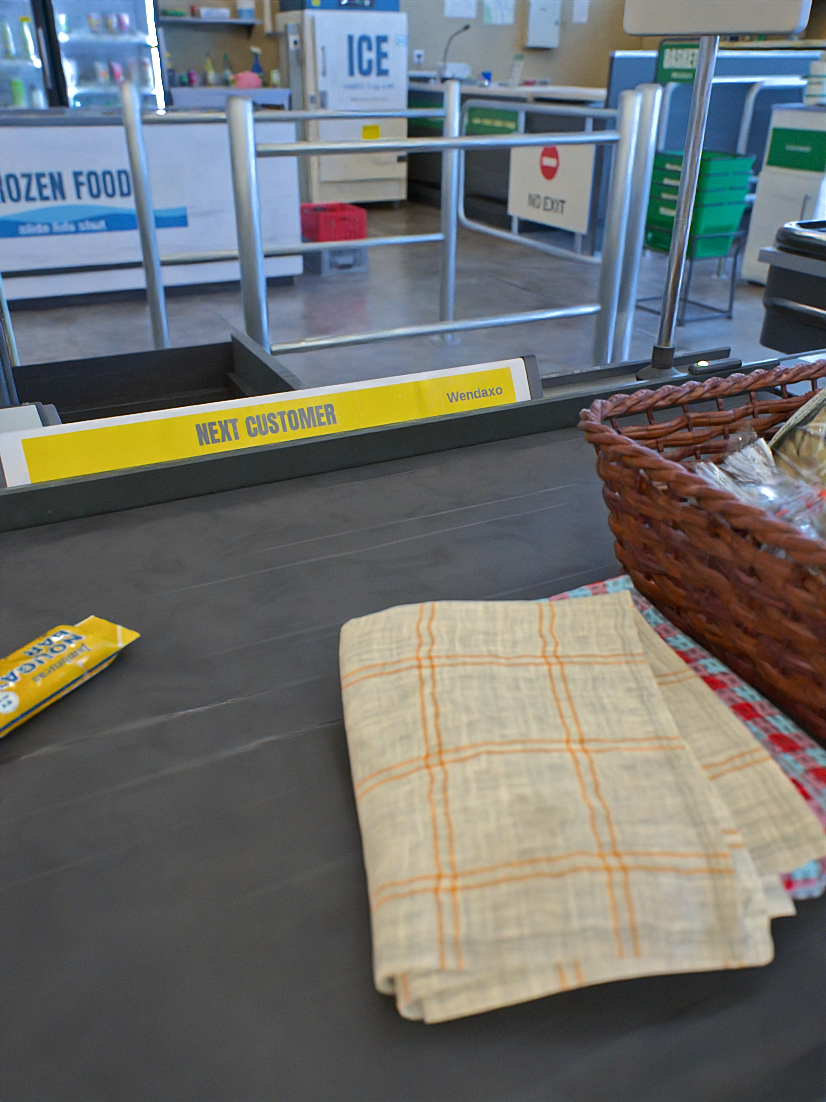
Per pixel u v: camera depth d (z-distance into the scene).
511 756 0.319
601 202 5.635
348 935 0.291
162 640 0.438
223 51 7.015
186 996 0.272
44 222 4.270
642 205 2.710
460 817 0.302
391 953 0.266
